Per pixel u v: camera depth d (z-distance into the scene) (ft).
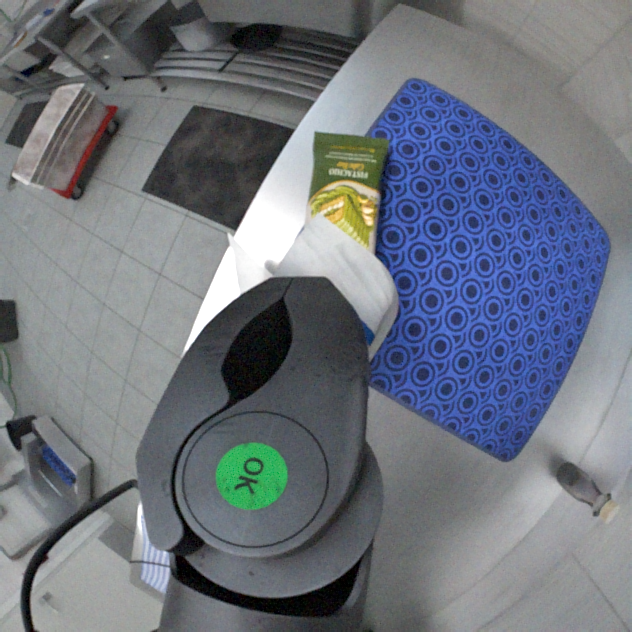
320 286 0.422
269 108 3.745
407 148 0.870
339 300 0.380
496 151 0.836
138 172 3.993
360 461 0.212
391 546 0.988
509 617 0.595
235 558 0.182
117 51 2.557
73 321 4.307
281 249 0.940
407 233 0.895
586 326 0.846
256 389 0.395
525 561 0.797
